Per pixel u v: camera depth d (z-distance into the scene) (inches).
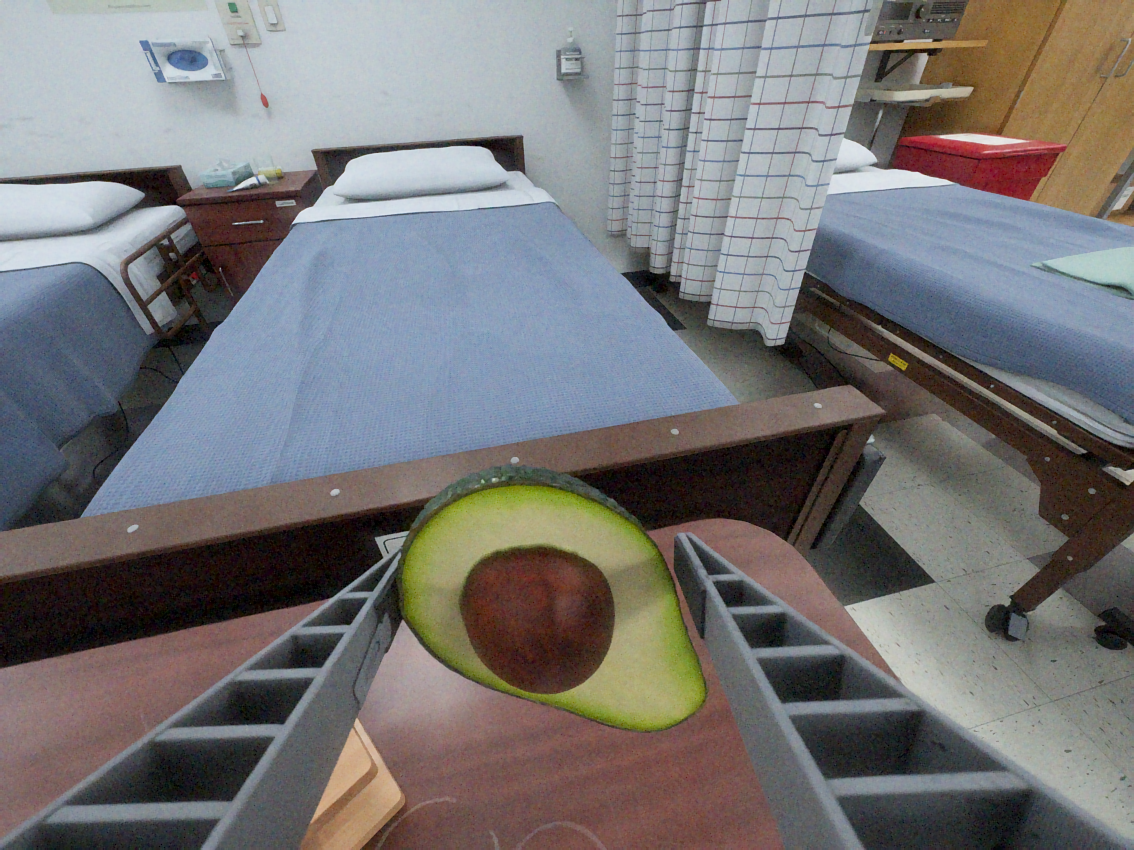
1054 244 50.90
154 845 2.52
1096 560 36.72
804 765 2.53
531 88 82.44
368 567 17.56
